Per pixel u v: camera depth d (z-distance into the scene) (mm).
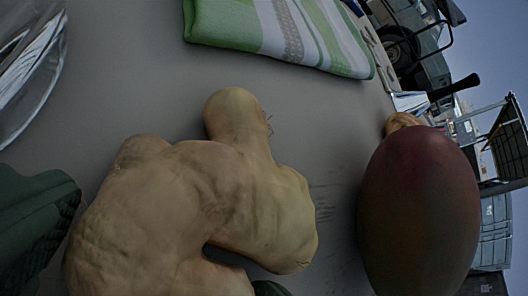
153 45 87
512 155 3510
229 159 59
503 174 5145
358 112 201
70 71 60
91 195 58
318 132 146
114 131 69
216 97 80
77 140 59
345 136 169
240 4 107
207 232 52
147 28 87
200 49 104
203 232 50
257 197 60
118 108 72
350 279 130
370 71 209
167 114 85
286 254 68
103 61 70
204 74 102
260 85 124
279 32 124
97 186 61
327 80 178
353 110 194
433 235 73
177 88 91
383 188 105
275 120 123
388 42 2613
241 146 73
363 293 137
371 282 102
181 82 93
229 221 55
